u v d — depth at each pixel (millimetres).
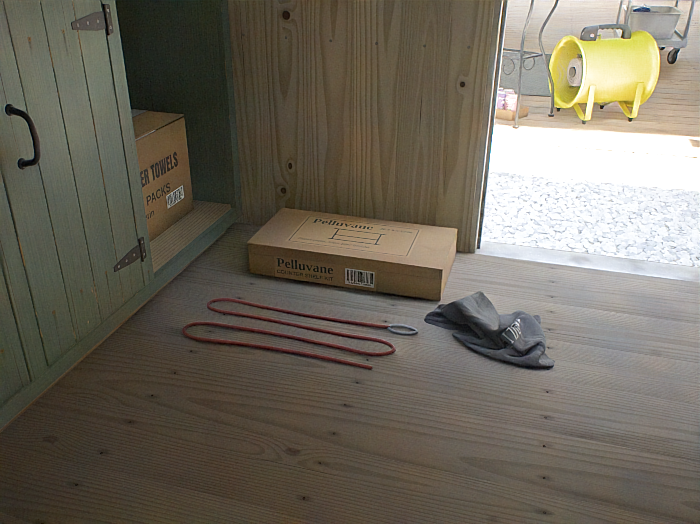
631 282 1909
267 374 1505
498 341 1570
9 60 1140
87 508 1161
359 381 1485
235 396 1435
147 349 1590
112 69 1410
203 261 2006
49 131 1253
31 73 1191
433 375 1507
